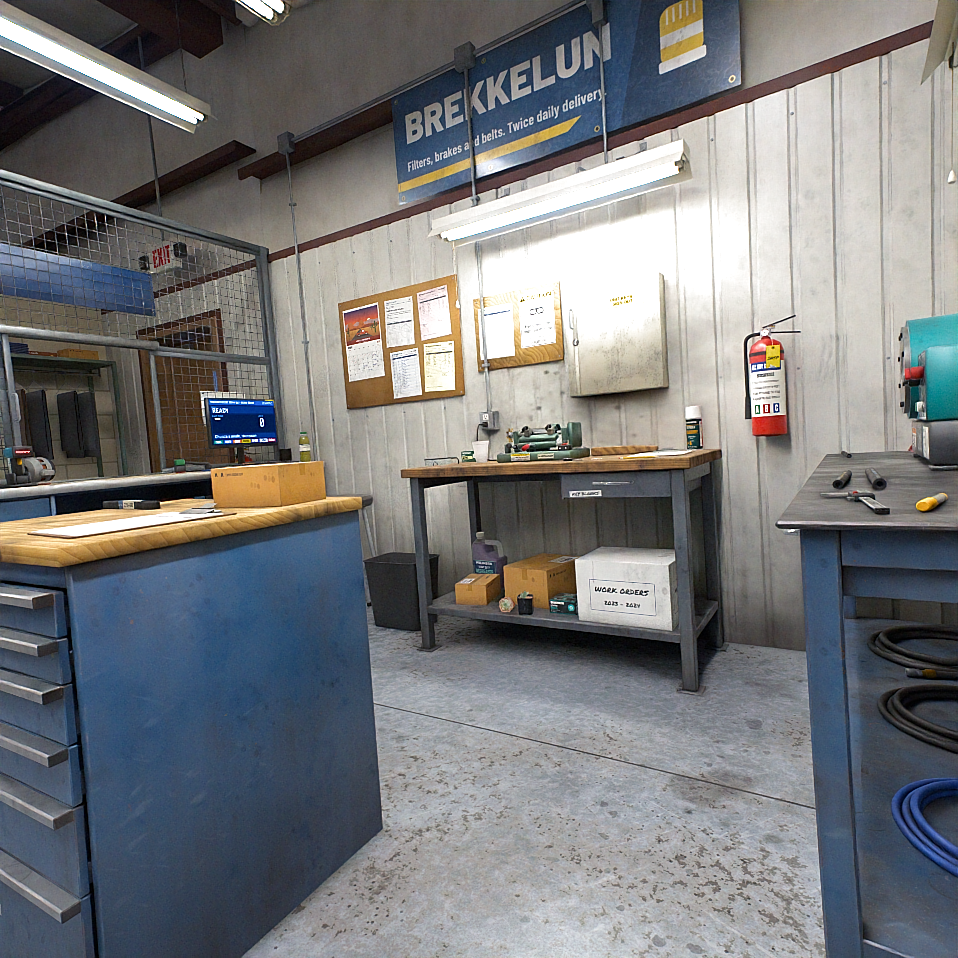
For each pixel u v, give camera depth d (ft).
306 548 4.675
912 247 7.677
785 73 8.763
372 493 12.832
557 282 10.144
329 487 13.461
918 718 4.968
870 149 7.823
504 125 10.441
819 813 3.127
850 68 7.873
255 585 4.274
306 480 4.979
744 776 5.750
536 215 9.521
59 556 3.216
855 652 6.694
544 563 9.537
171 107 10.687
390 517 12.589
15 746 3.476
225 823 4.039
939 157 7.506
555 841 5.010
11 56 18.090
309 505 4.672
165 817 3.702
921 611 7.939
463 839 5.114
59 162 19.240
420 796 5.767
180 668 3.796
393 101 11.633
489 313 10.881
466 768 6.191
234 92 14.778
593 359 9.620
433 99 11.141
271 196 14.445
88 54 9.310
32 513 8.531
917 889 3.393
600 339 9.533
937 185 7.534
